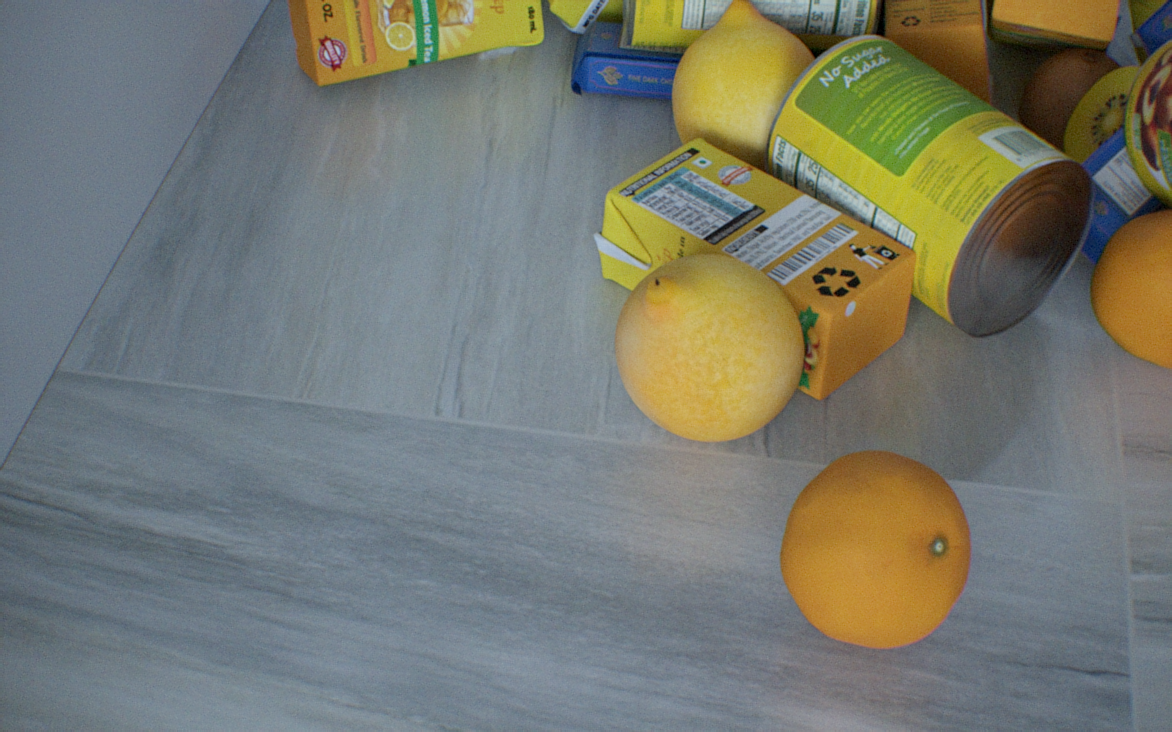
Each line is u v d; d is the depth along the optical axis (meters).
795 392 0.664
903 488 0.543
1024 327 0.696
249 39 0.839
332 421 0.646
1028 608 0.588
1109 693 0.561
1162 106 0.655
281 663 0.563
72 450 0.631
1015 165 0.646
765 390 0.608
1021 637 0.578
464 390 0.660
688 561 0.600
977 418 0.656
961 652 0.573
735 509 0.619
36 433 0.637
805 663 0.569
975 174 0.648
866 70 0.691
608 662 0.567
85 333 0.678
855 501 0.542
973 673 0.567
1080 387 0.670
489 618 0.580
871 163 0.673
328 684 0.557
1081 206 0.680
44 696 0.549
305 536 0.604
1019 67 0.839
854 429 0.650
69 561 0.592
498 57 0.830
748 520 0.615
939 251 0.653
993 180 0.644
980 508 0.622
